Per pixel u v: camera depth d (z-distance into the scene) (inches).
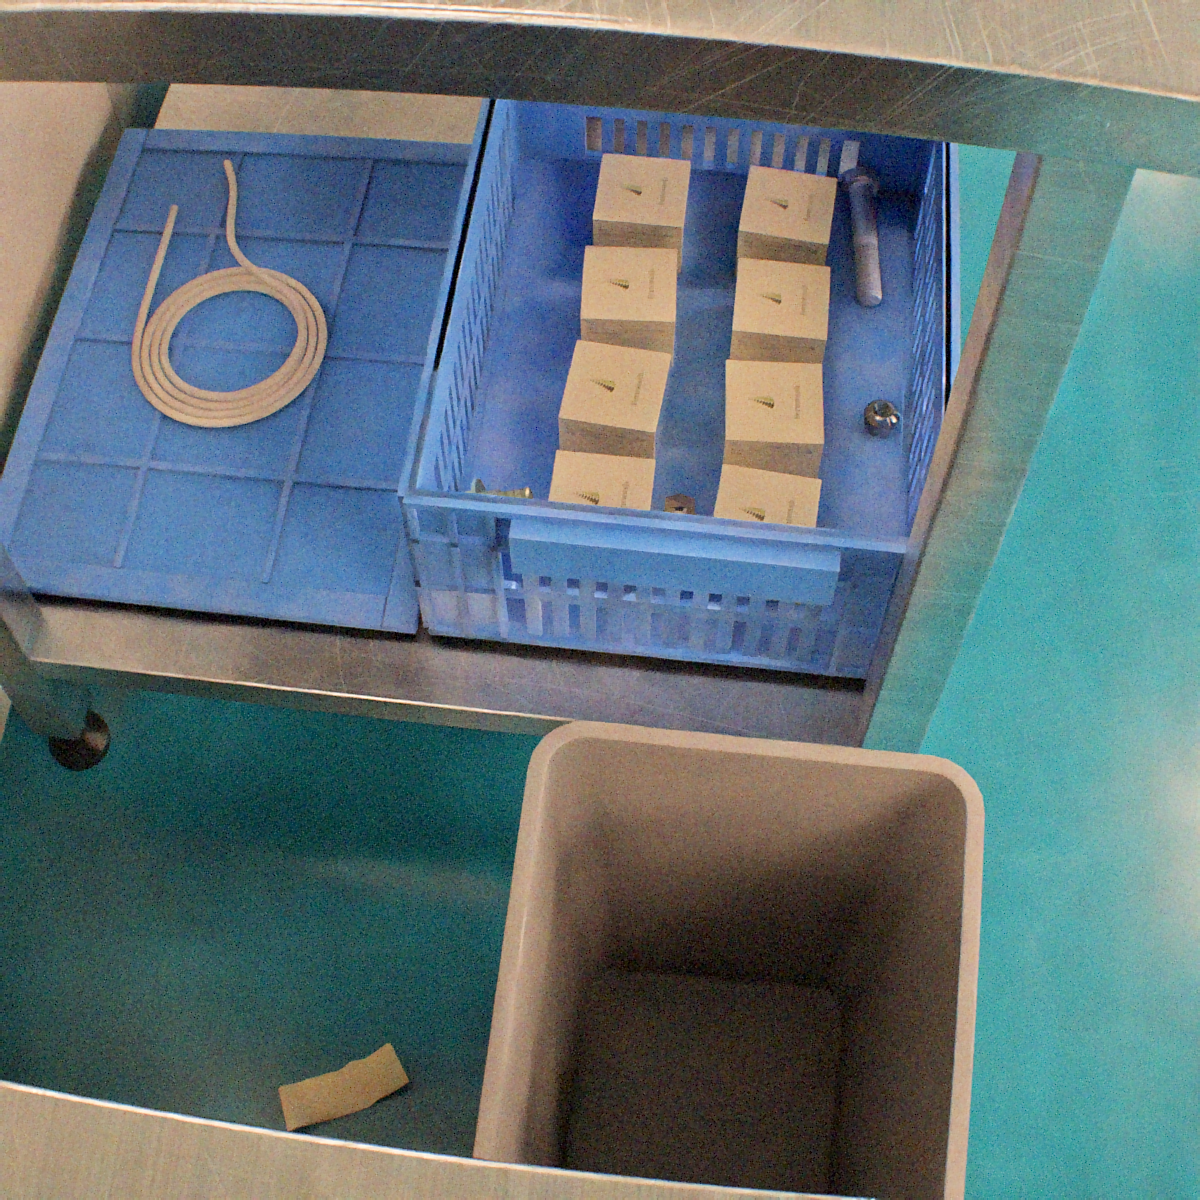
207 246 49.01
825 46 20.20
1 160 45.11
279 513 44.84
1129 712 50.46
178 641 43.79
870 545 37.28
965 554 33.38
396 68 21.35
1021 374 28.07
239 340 47.55
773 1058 45.63
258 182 50.26
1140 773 49.55
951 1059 31.97
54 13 20.84
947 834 35.53
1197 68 20.09
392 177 50.25
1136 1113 44.88
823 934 42.94
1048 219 24.62
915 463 44.72
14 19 20.97
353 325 47.73
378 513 44.93
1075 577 52.57
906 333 47.45
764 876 40.08
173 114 52.32
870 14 20.39
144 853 48.60
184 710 50.67
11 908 47.79
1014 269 25.75
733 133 51.61
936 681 38.35
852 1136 41.50
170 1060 45.81
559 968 39.81
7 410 48.14
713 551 37.50
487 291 46.22
